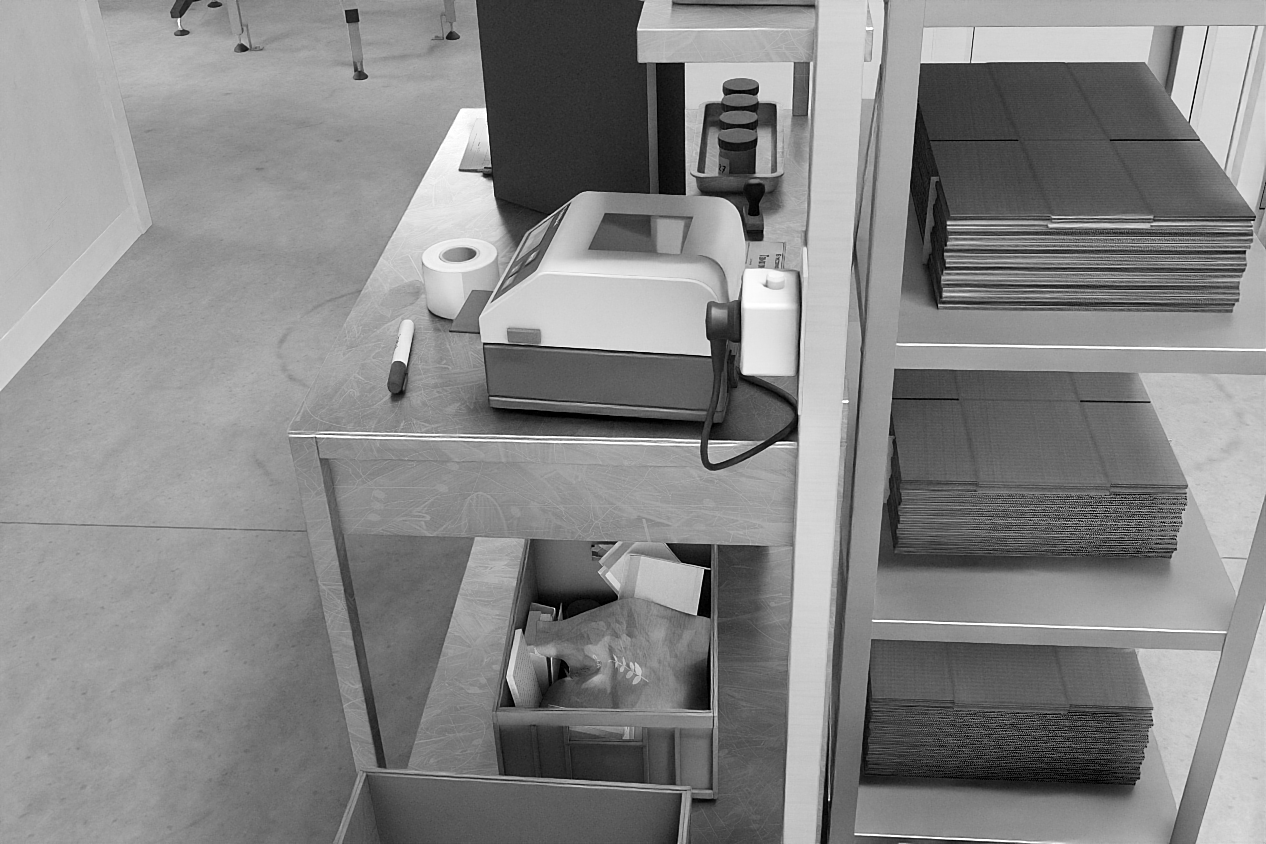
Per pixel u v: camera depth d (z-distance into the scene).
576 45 1.680
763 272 1.238
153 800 2.181
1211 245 1.483
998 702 1.930
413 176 4.293
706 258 1.354
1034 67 1.891
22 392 3.259
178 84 5.105
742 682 2.080
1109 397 1.916
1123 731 1.932
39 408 3.196
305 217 4.057
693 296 1.320
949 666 1.994
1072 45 3.580
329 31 5.602
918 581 1.773
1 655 2.481
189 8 5.948
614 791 1.605
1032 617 1.708
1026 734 1.952
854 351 2.272
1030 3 1.282
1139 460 1.786
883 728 1.967
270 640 2.492
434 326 1.602
